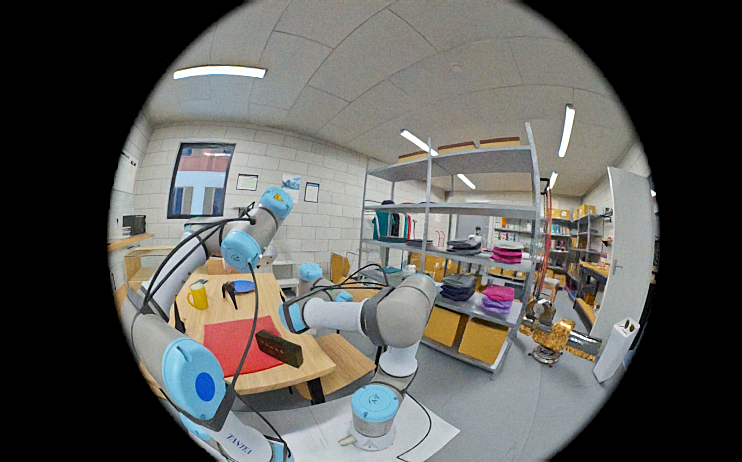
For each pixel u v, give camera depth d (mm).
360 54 838
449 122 1807
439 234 5377
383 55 852
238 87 837
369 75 1125
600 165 908
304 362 367
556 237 3117
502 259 1093
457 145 1284
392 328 197
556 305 1939
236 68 533
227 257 169
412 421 287
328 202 2872
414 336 193
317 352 424
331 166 2803
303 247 2643
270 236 232
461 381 943
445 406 719
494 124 1557
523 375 798
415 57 844
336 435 220
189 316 313
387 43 707
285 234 2406
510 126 1463
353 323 234
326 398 759
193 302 405
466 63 775
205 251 163
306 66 898
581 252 2404
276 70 833
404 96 1434
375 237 3476
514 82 755
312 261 2780
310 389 375
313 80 1123
